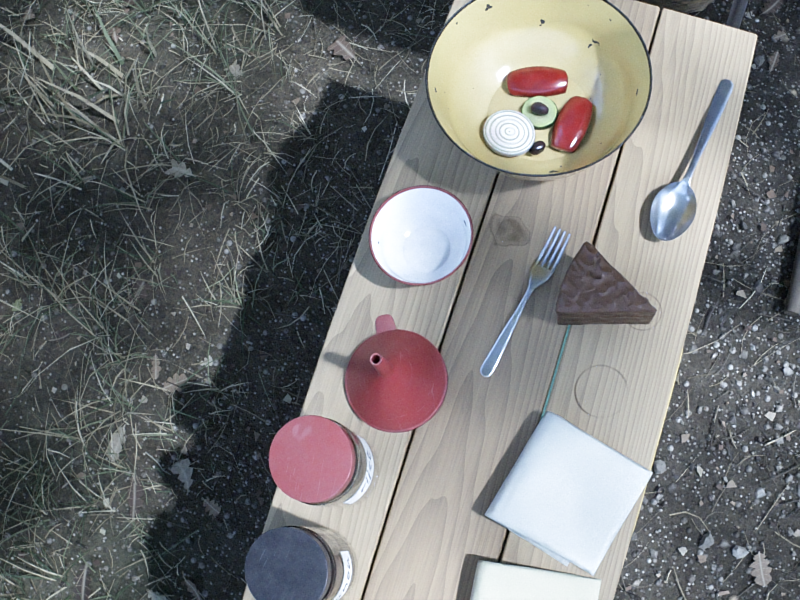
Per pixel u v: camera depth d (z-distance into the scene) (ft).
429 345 3.152
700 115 3.414
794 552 4.668
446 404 3.138
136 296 4.591
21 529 4.173
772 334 4.985
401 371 2.957
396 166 3.359
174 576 4.531
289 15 5.177
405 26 5.414
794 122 5.311
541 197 3.327
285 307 4.942
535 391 3.149
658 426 3.119
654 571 4.664
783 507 4.744
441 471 3.080
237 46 5.037
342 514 3.041
